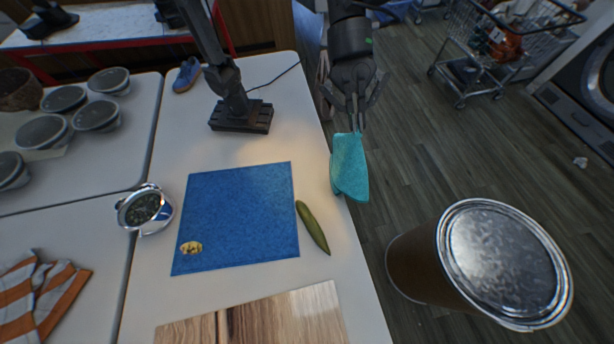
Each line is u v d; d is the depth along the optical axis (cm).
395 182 155.1
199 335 44.8
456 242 71.5
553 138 170.7
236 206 58.6
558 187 149.9
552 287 64.5
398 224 139.9
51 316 46.9
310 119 74.4
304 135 70.9
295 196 60.1
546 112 184.3
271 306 47.0
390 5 237.1
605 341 108.5
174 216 58.1
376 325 45.0
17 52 115.1
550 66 176.7
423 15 269.2
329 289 48.3
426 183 154.1
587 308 115.3
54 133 71.4
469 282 65.7
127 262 53.3
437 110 189.0
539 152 164.5
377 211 144.6
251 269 51.0
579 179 152.5
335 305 46.7
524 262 68.0
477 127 178.3
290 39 204.6
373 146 171.5
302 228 55.6
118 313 48.2
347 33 29.7
